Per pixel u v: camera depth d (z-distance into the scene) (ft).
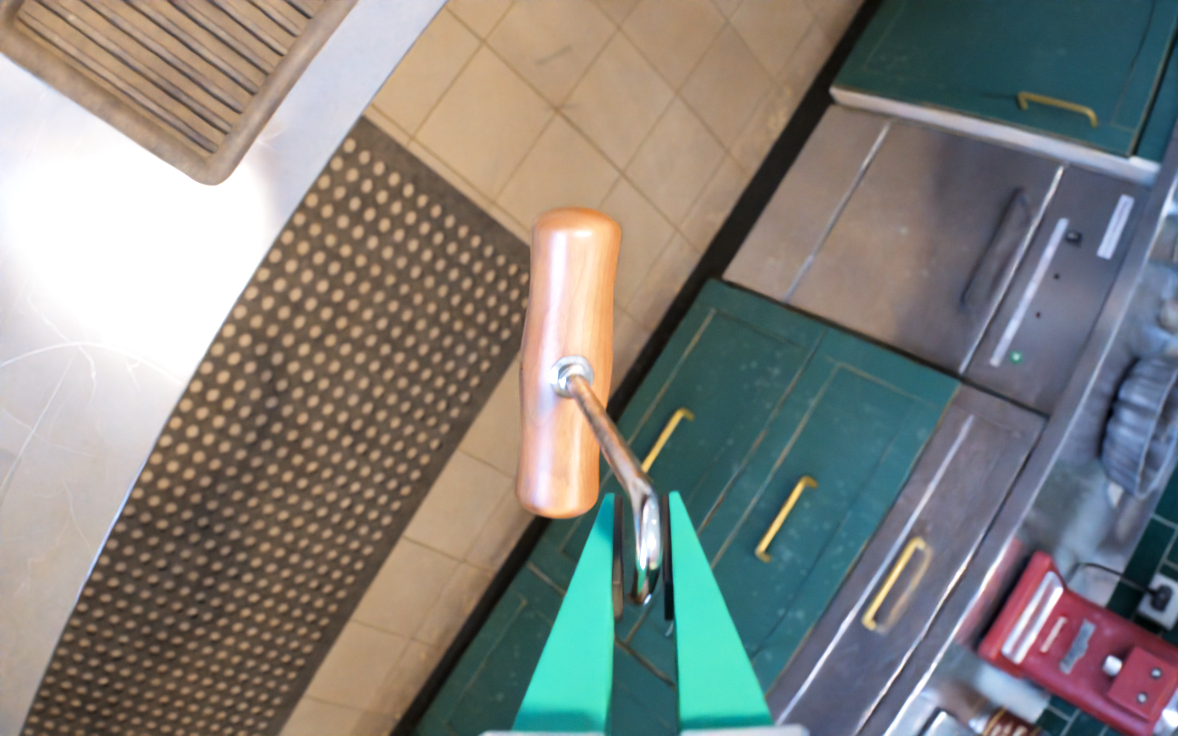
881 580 4.190
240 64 1.138
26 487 1.139
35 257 1.048
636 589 0.602
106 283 1.132
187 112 1.116
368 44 1.255
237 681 4.943
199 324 1.250
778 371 5.086
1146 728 3.638
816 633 4.257
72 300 1.106
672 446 5.333
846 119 5.778
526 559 5.912
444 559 5.685
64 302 1.099
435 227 4.767
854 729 3.905
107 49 0.995
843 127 5.764
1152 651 3.699
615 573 0.605
